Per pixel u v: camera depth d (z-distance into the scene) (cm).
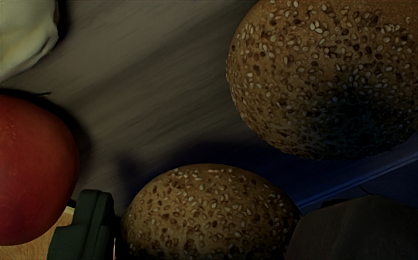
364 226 5.8
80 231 19.6
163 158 26.7
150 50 22.2
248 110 20.6
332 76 18.4
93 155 26.6
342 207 6.3
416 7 18.1
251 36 19.3
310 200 29.4
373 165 27.1
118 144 26.0
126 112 24.6
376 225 5.8
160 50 22.2
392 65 18.2
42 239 27.3
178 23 21.3
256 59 19.2
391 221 5.8
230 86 21.3
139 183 28.0
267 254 20.8
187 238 20.6
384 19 17.9
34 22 18.3
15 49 18.7
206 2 20.6
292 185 28.1
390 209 5.9
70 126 25.2
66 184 22.6
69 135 23.2
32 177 21.3
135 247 21.4
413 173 178.0
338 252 5.9
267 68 19.1
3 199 20.9
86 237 19.5
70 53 22.3
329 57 18.1
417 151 26.4
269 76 19.1
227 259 20.4
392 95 18.7
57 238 19.3
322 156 21.2
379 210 5.8
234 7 20.8
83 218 20.3
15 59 18.9
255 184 21.6
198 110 24.5
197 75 23.1
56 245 19.0
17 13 17.6
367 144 20.3
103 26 21.4
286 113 19.5
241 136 25.6
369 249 5.7
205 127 25.2
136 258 21.4
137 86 23.5
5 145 20.9
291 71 18.7
